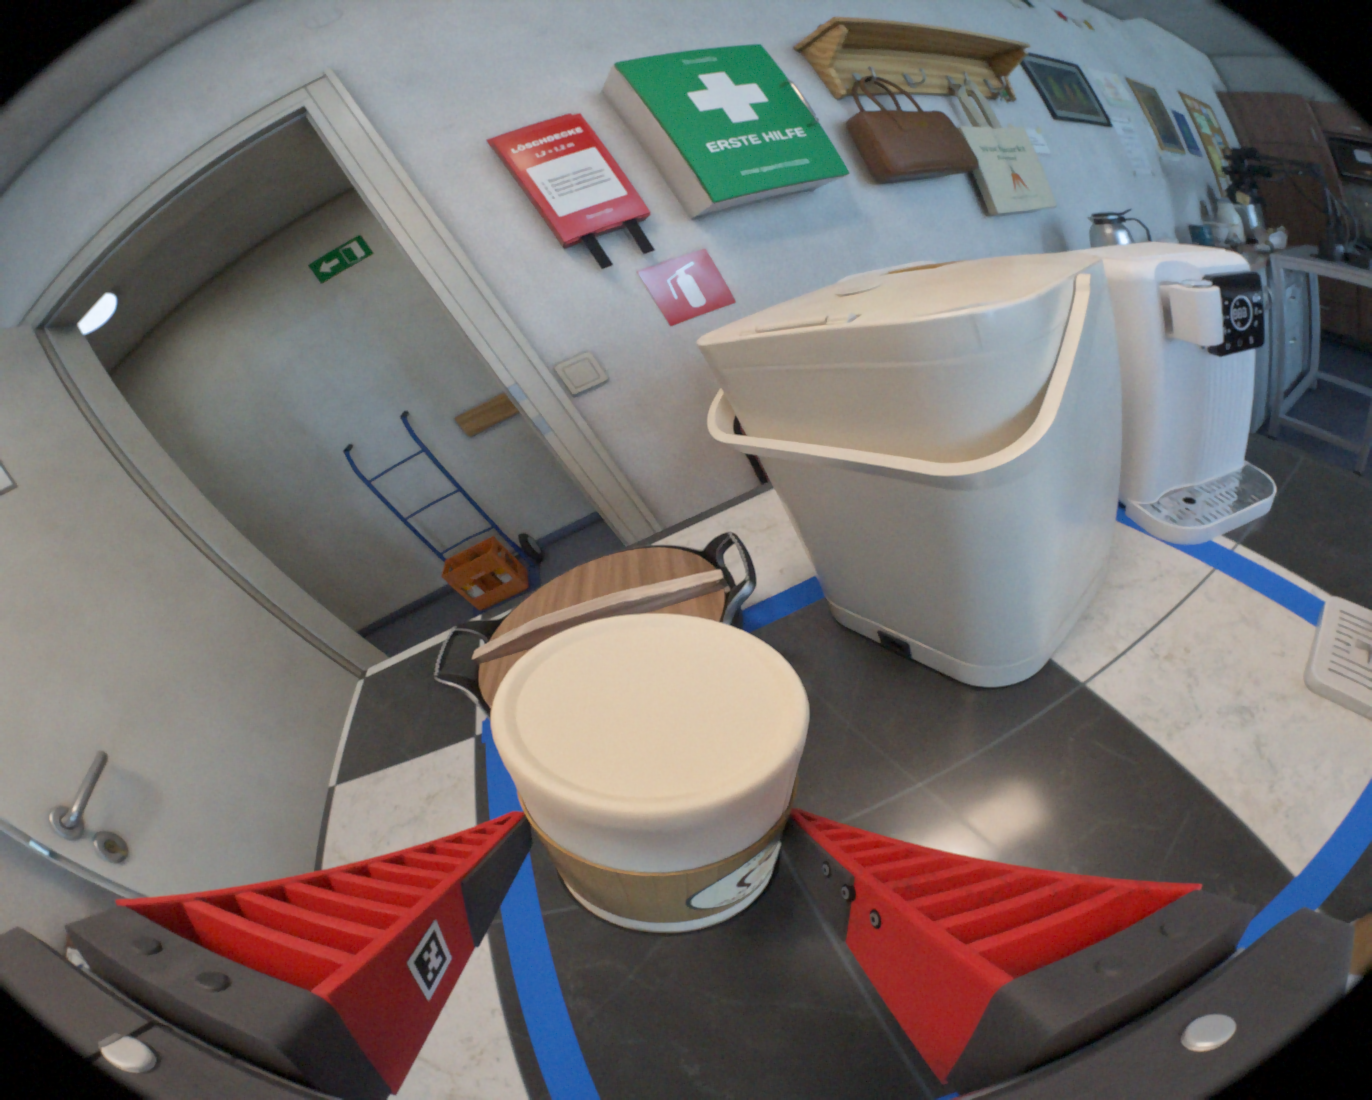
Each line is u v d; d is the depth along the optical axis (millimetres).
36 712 262
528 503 2579
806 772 325
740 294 882
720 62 462
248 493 2067
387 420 2124
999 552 223
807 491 312
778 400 260
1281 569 231
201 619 710
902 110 591
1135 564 332
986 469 171
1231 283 182
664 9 413
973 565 238
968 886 55
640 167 680
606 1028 174
